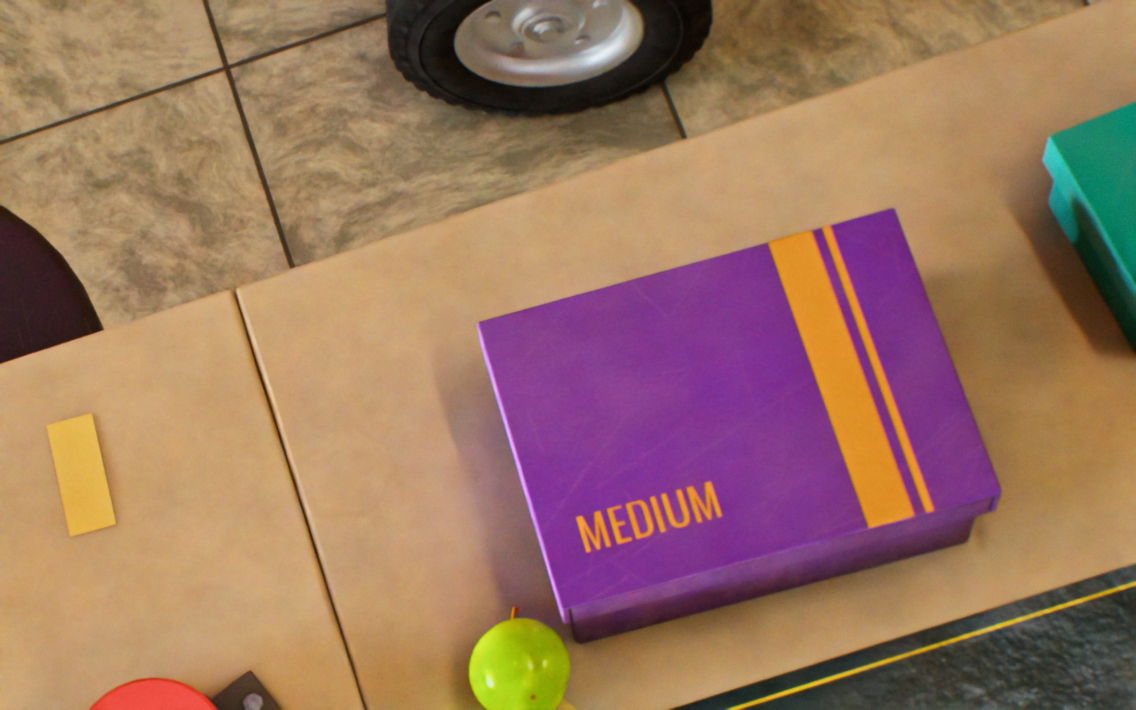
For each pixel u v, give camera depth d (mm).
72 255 2087
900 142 991
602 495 895
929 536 909
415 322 997
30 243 1385
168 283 2063
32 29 2176
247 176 2087
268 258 2056
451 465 972
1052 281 959
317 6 2137
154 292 2062
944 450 880
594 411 907
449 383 985
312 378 995
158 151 2110
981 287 963
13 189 2120
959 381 888
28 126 2141
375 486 974
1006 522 927
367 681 945
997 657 909
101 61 2153
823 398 894
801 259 915
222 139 2104
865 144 993
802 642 923
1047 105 986
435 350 991
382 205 2056
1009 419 942
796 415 894
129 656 965
